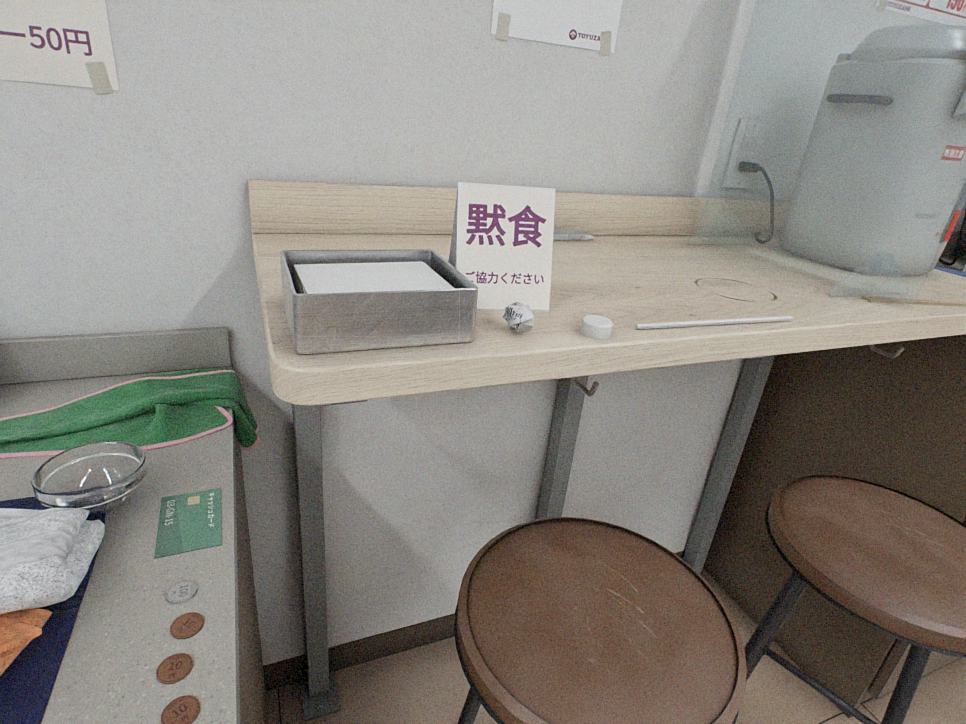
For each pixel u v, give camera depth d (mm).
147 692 384
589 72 866
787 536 764
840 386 1170
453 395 1021
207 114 698
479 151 851
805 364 1240
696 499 1456
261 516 971
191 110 690
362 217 807
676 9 877
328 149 768
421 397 996
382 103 770
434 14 749
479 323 532
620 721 500
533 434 1138
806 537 758
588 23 832
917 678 711
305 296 413
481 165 861
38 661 396
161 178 708
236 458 720
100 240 710
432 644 1281
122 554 491
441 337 472
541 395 1102
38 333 727
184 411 703
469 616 595
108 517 529
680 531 1489
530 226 562
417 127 801
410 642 1254
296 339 426
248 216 765
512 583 632
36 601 397
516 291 569
